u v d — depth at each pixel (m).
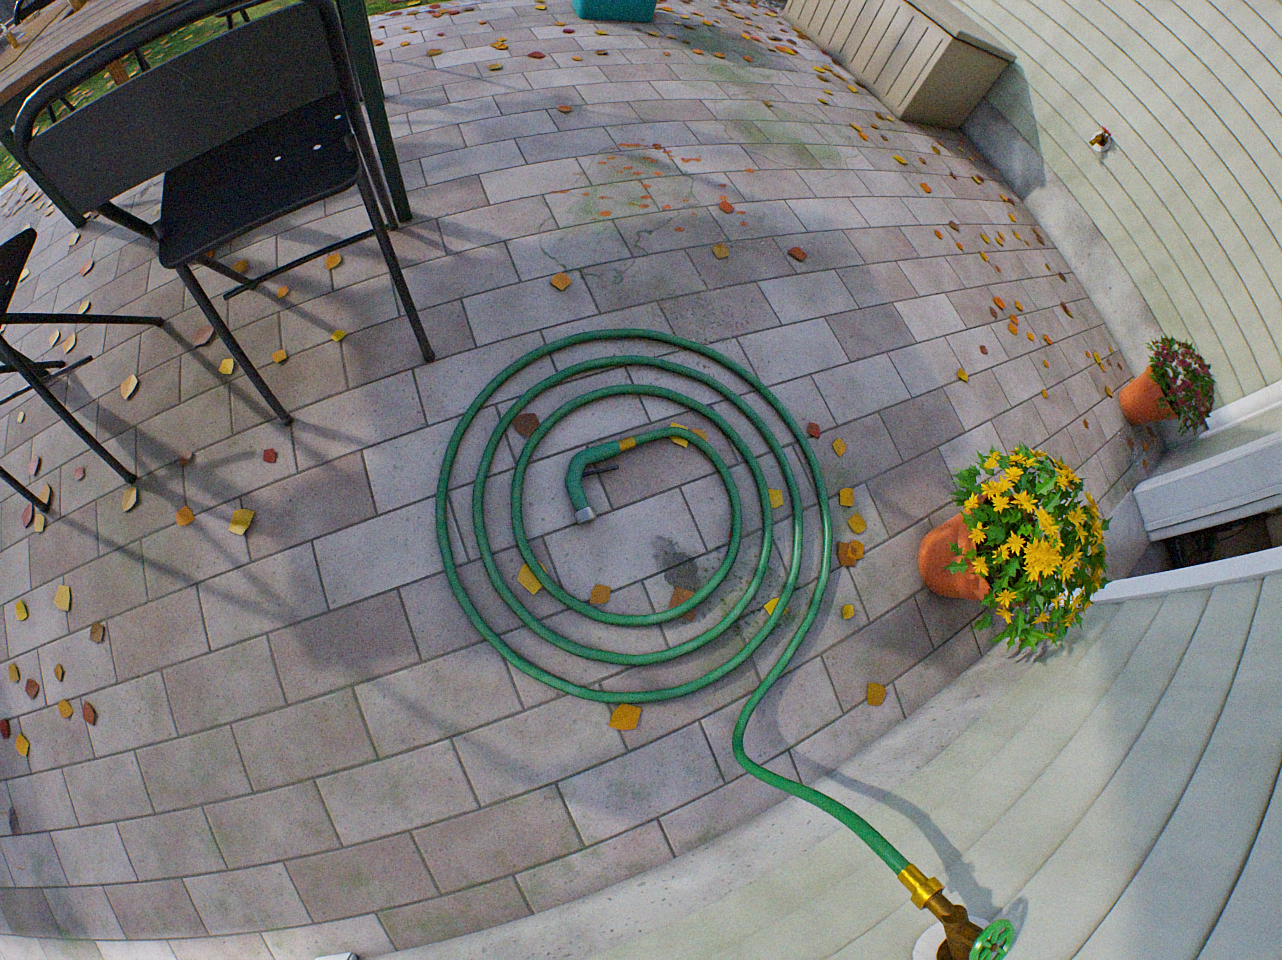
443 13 1.479
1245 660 0.326
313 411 0.912
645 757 0.819
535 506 0.926
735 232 1.222
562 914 0.678
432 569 0.863
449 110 1.245
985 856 0.408
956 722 0.769
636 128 1.315
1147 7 0.632
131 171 0.310
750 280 1.173
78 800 0.562
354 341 0.970
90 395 0.825
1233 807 0.193
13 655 0.609
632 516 0.948
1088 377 1.377
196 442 0.850
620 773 0.804
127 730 0.649
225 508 0.825
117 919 0.492
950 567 0.775
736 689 0.878
